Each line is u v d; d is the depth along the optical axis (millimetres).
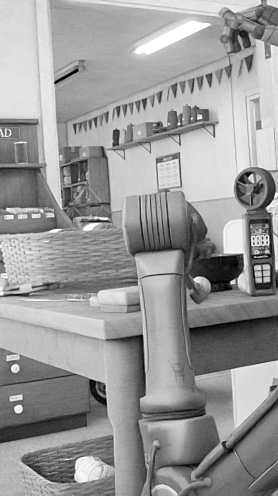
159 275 826
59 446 1777
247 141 6796
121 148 8805
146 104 8404
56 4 3749
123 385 1045
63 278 1615
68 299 1363
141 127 8147
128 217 834
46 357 1315
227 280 1323
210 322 1083
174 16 4105
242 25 1227
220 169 7225
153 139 8135
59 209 3374
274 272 1189
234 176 7032
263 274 1189
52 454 1767
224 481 704
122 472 1055
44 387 3118
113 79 7753
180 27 5519
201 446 784
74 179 9738
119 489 1060
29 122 3553
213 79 7223
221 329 1147
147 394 815
